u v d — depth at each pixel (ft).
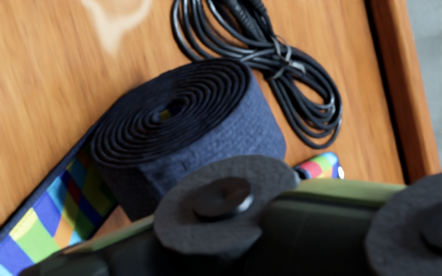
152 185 1.313
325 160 1.868
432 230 0.216
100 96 1.485
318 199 0.243
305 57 1.855
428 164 2.131
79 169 1.435
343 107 1.998
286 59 1.774
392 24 2.051
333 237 0.230
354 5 2.041
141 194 1.332
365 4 2.075
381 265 0.215
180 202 0.264
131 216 1.392
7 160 1.349
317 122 1.891
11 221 1.333
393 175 2.143
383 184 0.248
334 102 1.963
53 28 1.419
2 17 1.350
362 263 0.223
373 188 0.243
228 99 1.343
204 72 1.452
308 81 1.881
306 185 0.252
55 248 1.390
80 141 1.443
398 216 0.226
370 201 0.236
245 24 1.714
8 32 1.357
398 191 0.234
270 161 0.266
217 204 0.255
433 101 5.337
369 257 0.218
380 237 0.222
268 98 1.806
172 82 1.471
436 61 5.236
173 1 1.616
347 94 2.011
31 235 1.356
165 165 1.292
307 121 1.899
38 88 1.394
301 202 0.244
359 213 0.233
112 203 1.483
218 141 1.297
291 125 1.851
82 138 1.448
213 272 0.246
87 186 1.446
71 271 0.256
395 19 2.046
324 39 1.952
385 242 0.220
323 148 1.925
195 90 1.412
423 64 5.290
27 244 1.350
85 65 1.464
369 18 2.085
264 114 1.367
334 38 1.980
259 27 1.781
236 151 1.315
